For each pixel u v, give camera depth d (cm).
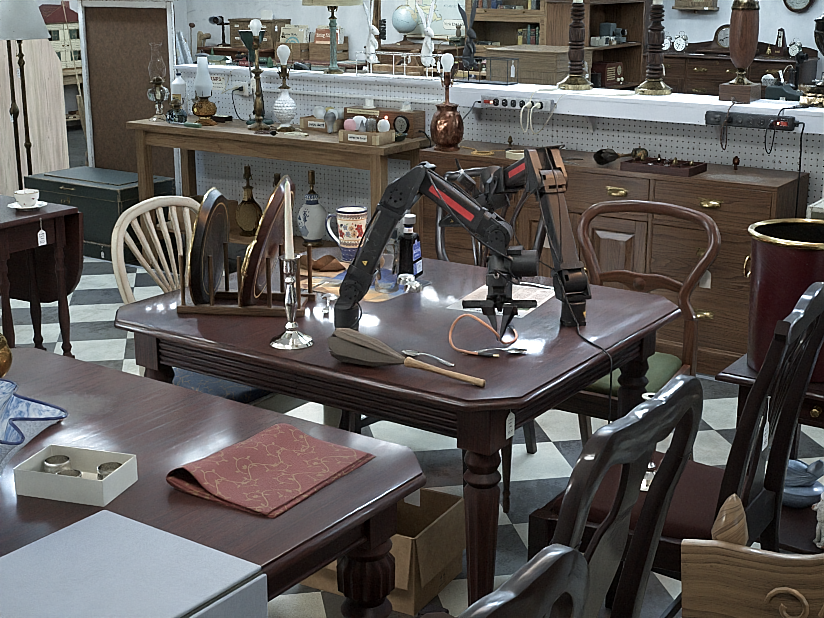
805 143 495.1
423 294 329.1
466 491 265.0
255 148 612.7
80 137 1180.9
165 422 237.5
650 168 492.8
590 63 830.9
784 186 471.4
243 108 664.7
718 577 127.2
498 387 257.0
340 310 293.3
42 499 203.3
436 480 397.0
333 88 626.5
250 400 339.6
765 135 474.0
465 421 259.7
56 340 544.4
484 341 288.2
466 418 259.4
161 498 203.8
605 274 382.0
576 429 440.2
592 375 296.6
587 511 156.0
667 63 1006.9
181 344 306.3
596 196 509.4
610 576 183.2
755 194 470.1
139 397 251.2
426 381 260.8
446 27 1184.5
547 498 383.5
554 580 123.7
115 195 673.5
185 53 704.4
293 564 200.4
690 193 485.3
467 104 561.2
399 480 210.9
